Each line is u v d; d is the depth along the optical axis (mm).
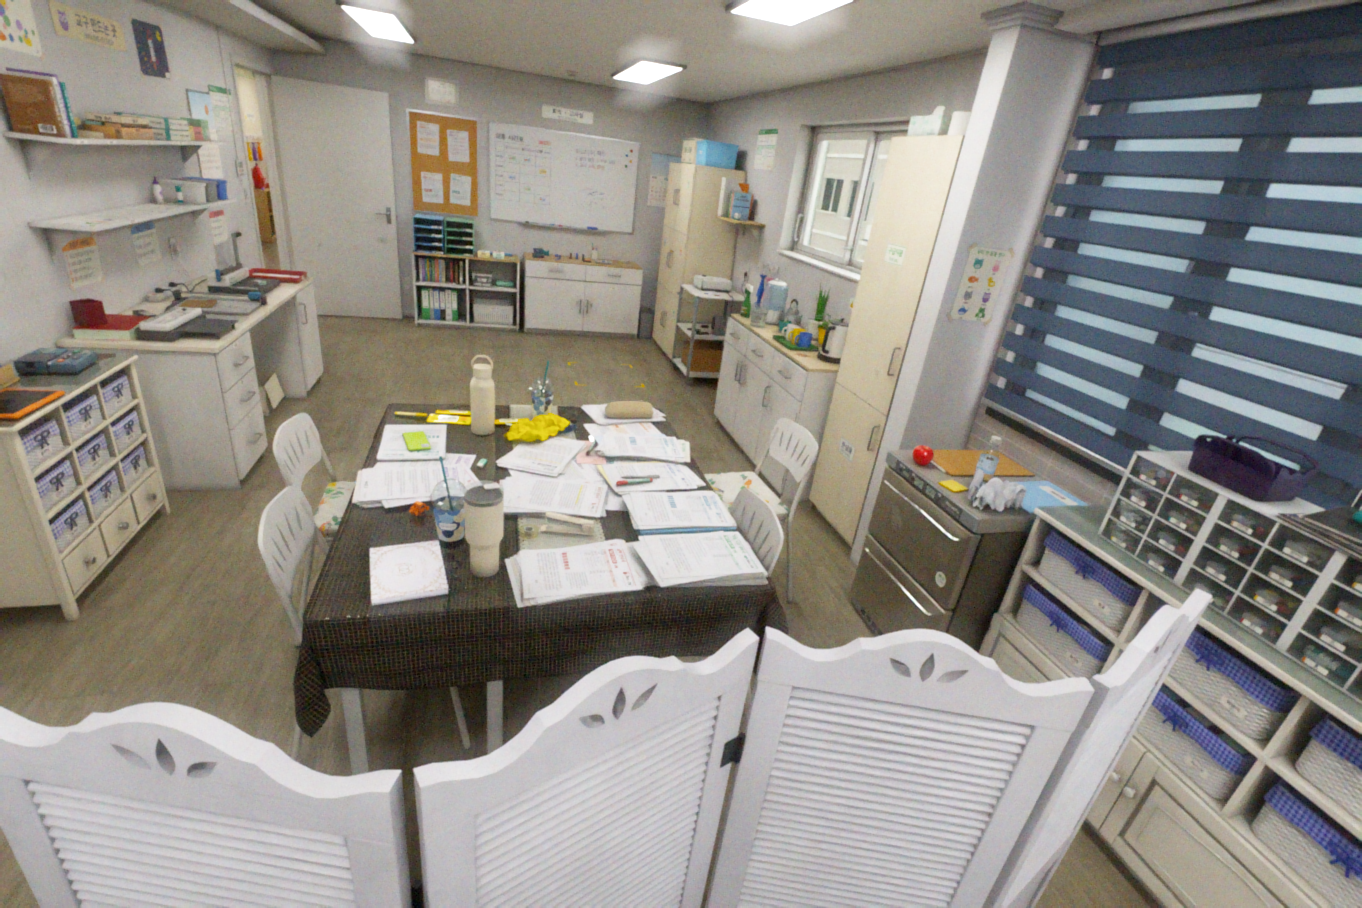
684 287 5659
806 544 3397
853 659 790
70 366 2361
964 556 2208
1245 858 1552
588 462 2300
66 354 2431
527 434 2342
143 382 2885
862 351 3218
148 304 3377
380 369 5073
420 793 555
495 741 1739
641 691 685
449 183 6220
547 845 704
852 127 4177
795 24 2785
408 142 5983
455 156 6135
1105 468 2319
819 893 987
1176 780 1711
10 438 1980
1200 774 1685
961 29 2609
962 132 2652
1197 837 1658
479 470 2161
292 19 4706
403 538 1742
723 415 4701
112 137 2828
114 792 580
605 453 2348
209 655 2207
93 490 2398
